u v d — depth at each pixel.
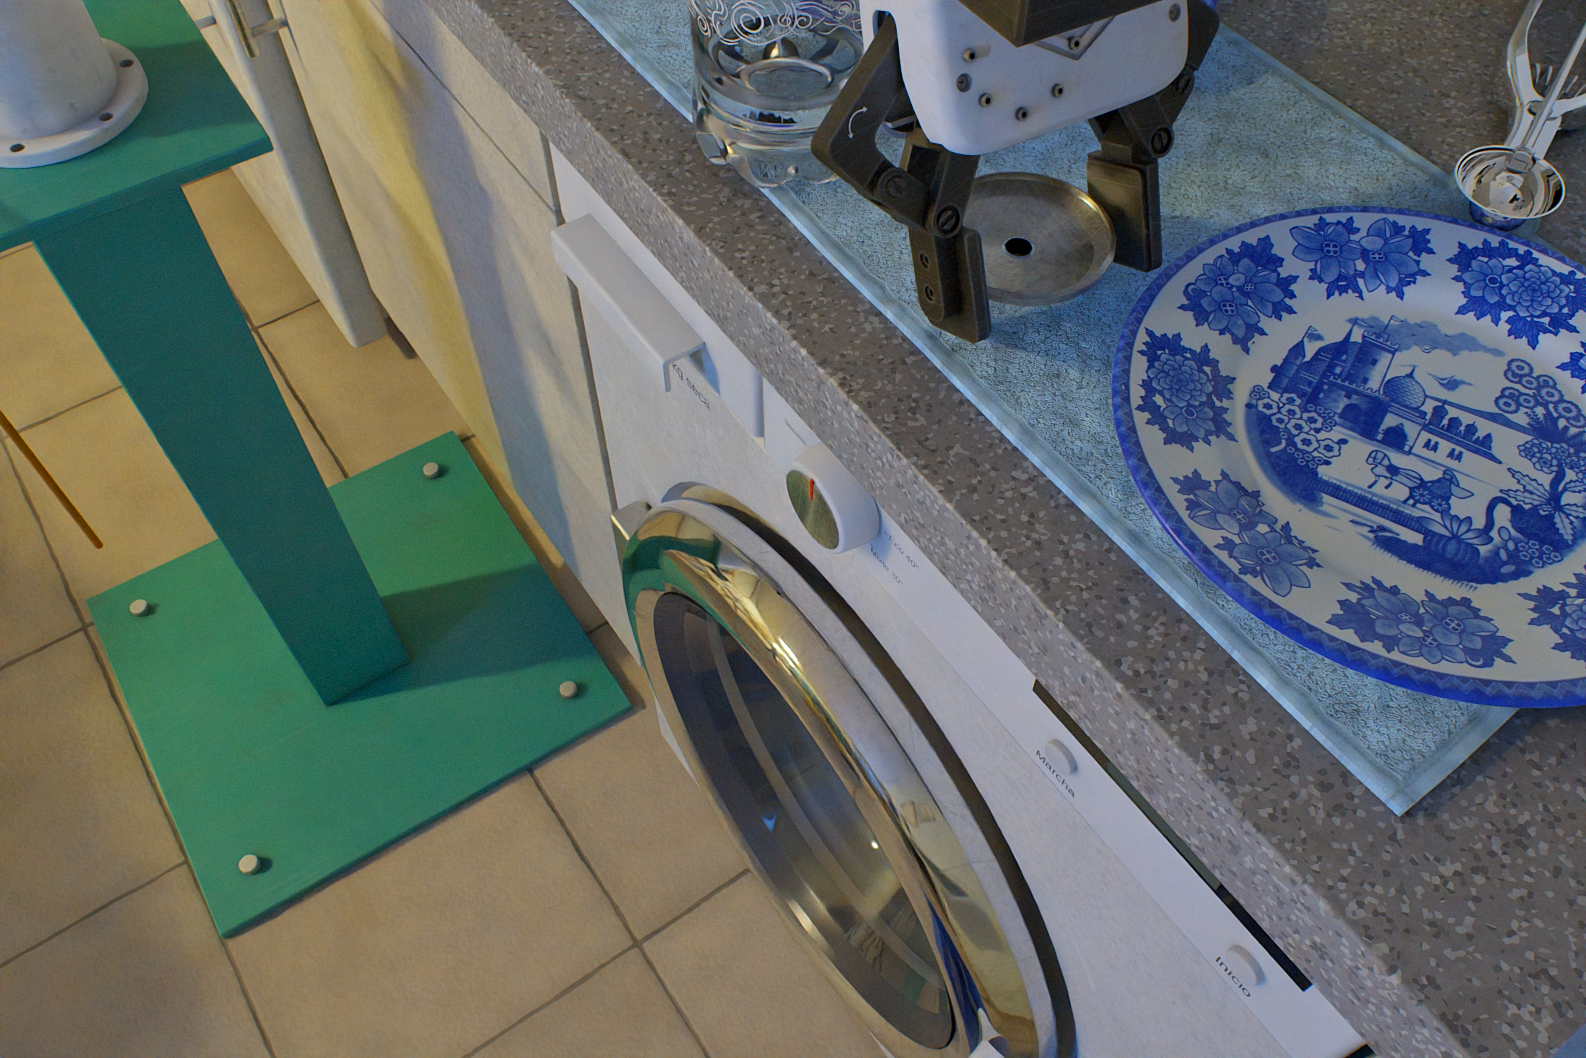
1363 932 0.355
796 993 1.233
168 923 1.273
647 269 0.697
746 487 0.744
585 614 1.475
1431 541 0.415
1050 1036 0.714
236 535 1.143
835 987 0.974
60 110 0.807
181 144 0.824
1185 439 0.430
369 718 1.387
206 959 1.253
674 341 0.676
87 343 1.716
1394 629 0.388
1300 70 0.574
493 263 0.984
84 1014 1.224
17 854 1.314
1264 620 0.387
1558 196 0.487
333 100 1.205
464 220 0.997
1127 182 0.461
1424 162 0.532
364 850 1.302
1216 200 0.519
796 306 0.492
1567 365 0.456
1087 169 0.478
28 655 1.446
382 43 0.950
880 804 0.669
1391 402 0.449
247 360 1.017
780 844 1.015
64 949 1.259
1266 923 0.391
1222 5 0.602
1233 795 0.378
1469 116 0.555
